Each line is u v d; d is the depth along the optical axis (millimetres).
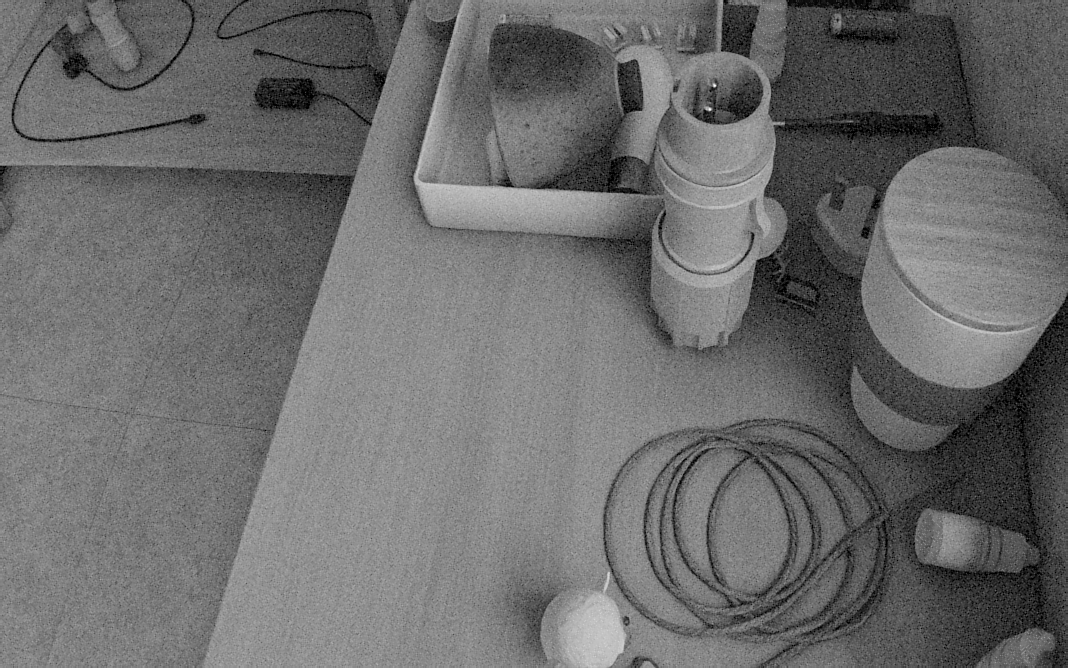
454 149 599
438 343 521
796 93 592
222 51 1659
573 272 536
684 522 446
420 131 616
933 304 340
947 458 446
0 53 1833
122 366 1549
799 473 452
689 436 470
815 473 451
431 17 656
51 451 1473
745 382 483
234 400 1482
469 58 642
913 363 374
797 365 484
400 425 495
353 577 451
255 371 1508
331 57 1608
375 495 474
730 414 474
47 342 1601
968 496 434
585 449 473
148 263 1670
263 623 444
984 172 368
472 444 483
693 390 484
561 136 501
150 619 1295
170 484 1412
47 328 1619
